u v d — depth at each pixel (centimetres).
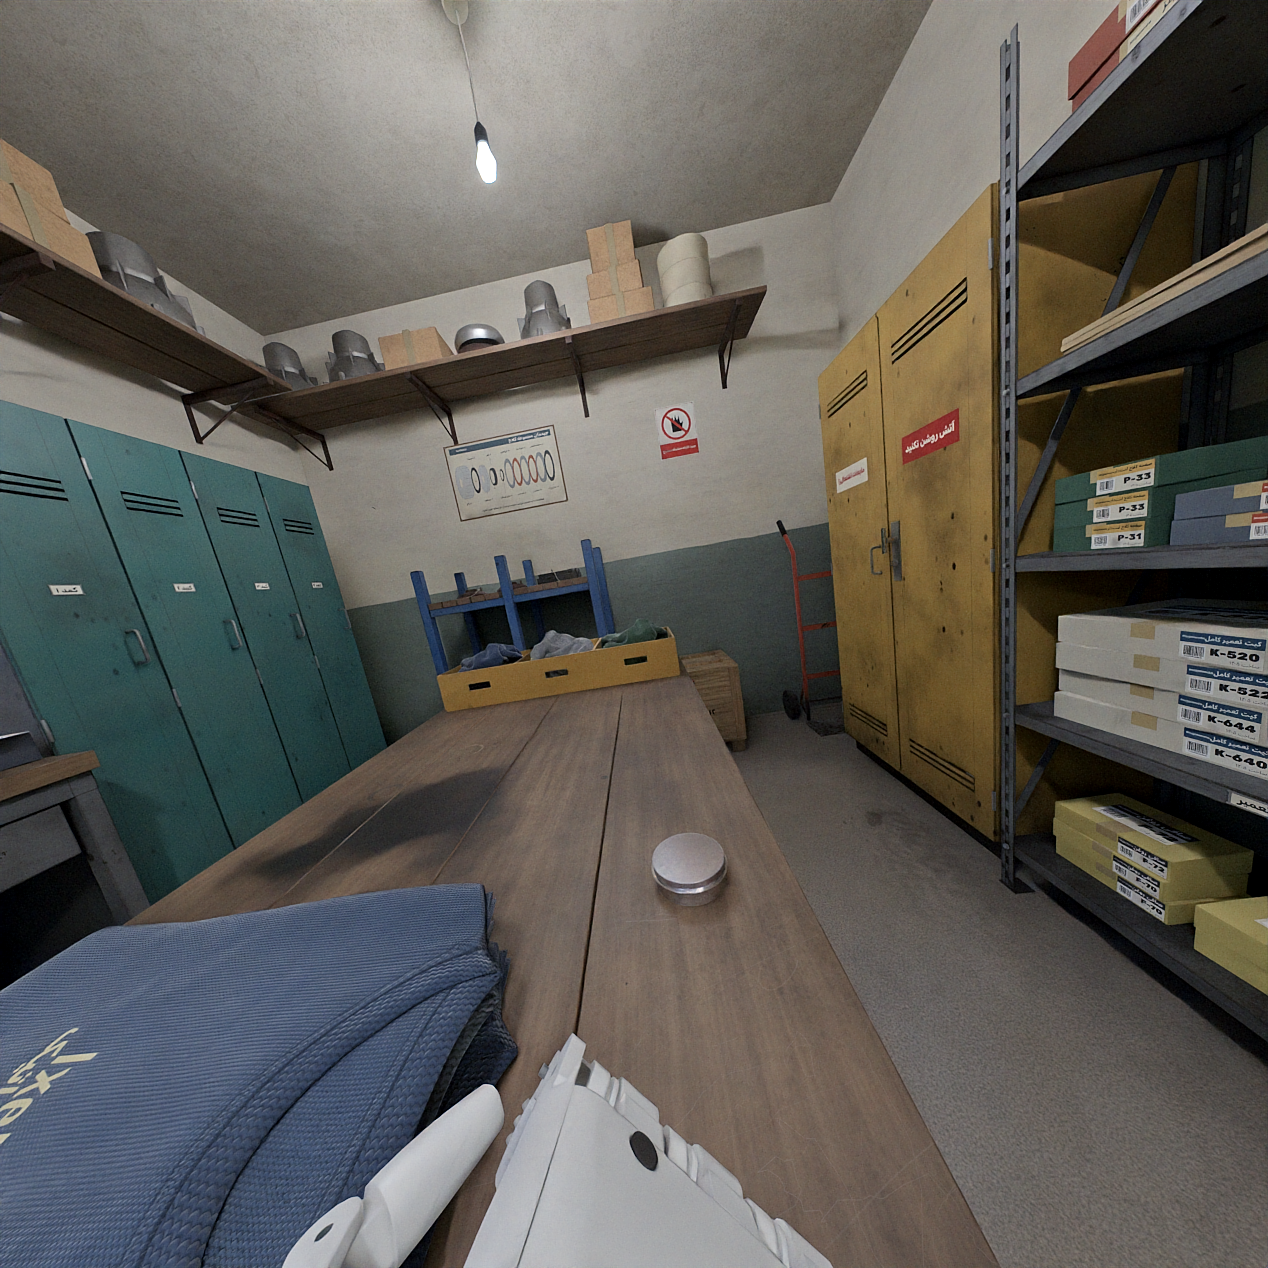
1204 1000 82.8
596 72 146.3
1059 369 81.2
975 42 130.9
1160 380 96.1
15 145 138.3
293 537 185.3
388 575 268.0
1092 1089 73.1
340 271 208.7
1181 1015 81.1
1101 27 70.0
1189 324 74.9
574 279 231.0
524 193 185.3
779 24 141.9
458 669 116.2
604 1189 6.2
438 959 24.1
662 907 31.7
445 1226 17.2
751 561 256.8
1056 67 110.9
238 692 149.6
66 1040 22.6
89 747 108.6
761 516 251.4
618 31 136.4
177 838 124.4
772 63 152.8
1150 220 86.6
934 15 143.2
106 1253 14.0
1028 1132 69.4
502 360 207.6
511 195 185.2
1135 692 82.4
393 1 121.1
